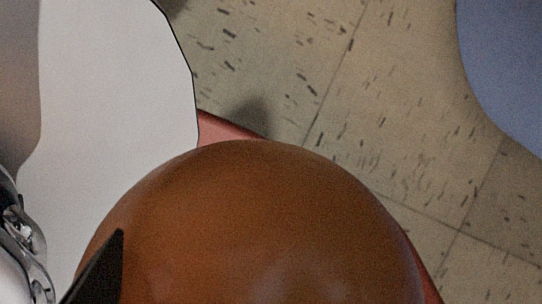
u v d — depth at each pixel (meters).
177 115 0.354
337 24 1.171
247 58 1.156
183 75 0.351
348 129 1.207
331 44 1.176
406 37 1.196
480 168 1.266
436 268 1.287
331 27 1.171
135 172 0.356
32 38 0.336
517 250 1.313
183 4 1.124
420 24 1.197
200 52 1.141
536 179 1.292
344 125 1.204
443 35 1.207
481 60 1.153
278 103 1.178
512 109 1.112
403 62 1.203
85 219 0.355
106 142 0.351
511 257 1.314
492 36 1.109
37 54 0.338
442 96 1.227
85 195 0.353
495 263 1.309
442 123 1.236
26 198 0.349
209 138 0.666
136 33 0.344
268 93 1.172
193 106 0.355
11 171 0.345
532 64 1.021
